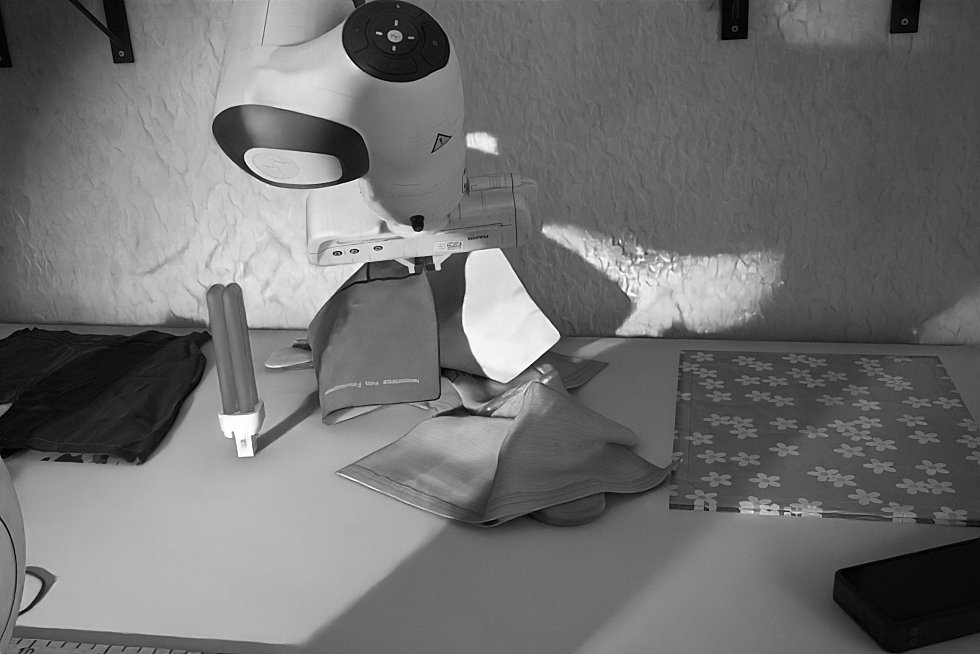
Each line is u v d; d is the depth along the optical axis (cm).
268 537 72.9
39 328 120.2
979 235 97.2
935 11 91.3
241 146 70.3
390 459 82.9
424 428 86.5
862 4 92.4
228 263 115.1
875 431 81.9
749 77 96.6
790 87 96.1
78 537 74.3
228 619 63.9
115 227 116.5
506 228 88.1
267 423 91.4
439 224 85.1
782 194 99.7
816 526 70.4
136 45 108.3
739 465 77.8
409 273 96.3
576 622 61.7
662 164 101.1
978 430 80.9
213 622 63.7
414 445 84.8
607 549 69.1
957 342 101.2
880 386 90.1
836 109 96.0
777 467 77.1
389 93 66.4
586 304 107.9
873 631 58.3
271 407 94.7
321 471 82.1
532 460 78.0
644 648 59.0
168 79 108.9
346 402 87.8
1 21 110.2
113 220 116.3
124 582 68.5
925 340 101.8
